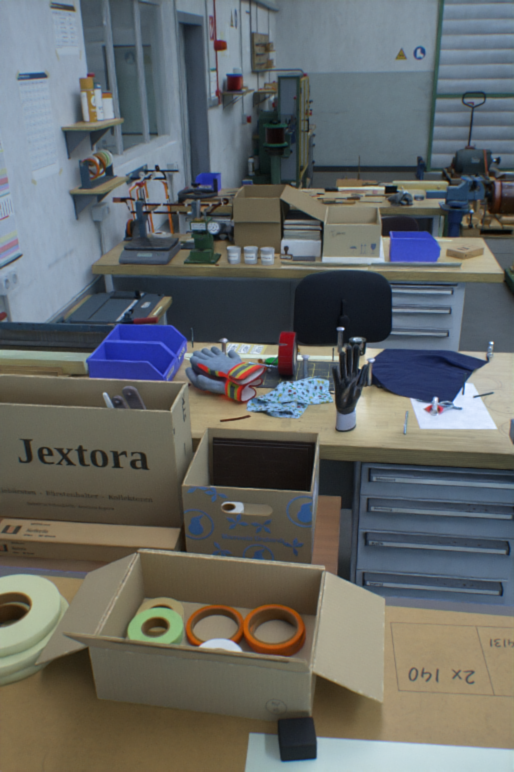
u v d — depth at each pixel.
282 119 7.799
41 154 3.045
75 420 1.646
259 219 3.550
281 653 1.096
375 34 10.652
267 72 10.084
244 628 1.128
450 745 0.970
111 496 1.728
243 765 0.948
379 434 1.910
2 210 2.731
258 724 1.005
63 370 2.273
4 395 1.827
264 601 1.197
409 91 10.930
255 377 2.090
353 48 10.772
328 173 11.470
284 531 1.574
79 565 1.622
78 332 2.443
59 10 3.163
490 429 1.925
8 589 1.181
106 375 2.109
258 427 1.956
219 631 1.163
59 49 3.180
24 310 2.950
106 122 3.388
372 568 2.067
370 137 11.293
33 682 1.079
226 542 1.609
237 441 1.791
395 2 10.436
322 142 11.420
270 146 7.148
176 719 1.015
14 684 1.076
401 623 1.178
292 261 3.396
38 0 2.959
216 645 1.077
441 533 1.982
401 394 2.124
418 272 3.315
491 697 1.041
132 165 4.272
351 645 1.030
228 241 3.899
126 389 1.574
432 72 10.775
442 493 1.925
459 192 4.495
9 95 2.750
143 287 4.179
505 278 5.931
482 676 1.076
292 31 10.778
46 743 0.983
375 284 2.798
